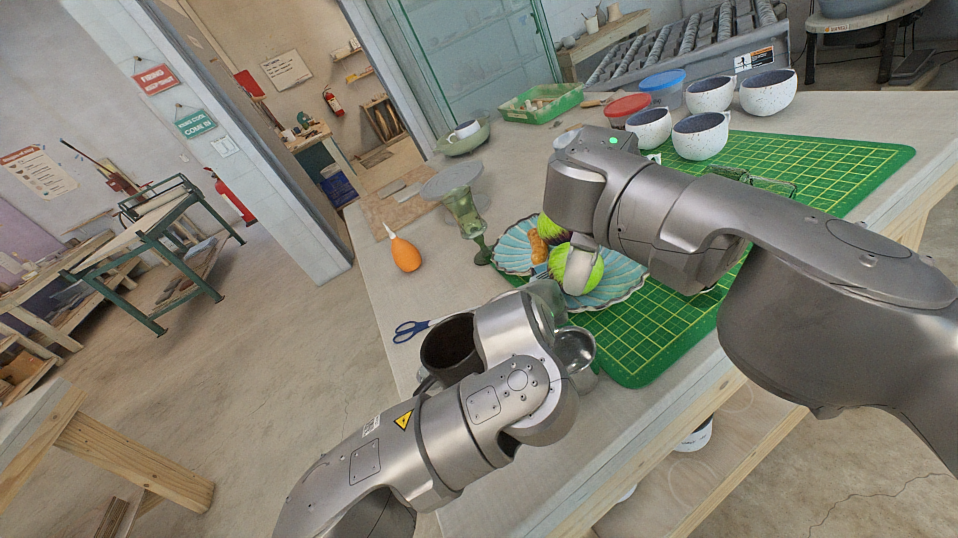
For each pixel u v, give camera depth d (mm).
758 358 156
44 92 4769
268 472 1656
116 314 4608
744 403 927
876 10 2094
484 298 665
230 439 1931
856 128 646
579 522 417
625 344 474
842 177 562
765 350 153
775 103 749
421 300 737
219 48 5213
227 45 5413
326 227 2983
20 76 4633
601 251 608
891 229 547
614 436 393
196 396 2389
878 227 517
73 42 4734
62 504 2033
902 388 132
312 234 2837
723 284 490
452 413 222
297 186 2786
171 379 2702
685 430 461
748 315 159
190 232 5988
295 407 1936
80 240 5417
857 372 136
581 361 471
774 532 900
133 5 2006
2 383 3440
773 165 647
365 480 209
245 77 4107
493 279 700
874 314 126
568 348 465
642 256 203
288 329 2629
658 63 1611
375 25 2555
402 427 224
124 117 5183
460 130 1365
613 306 532
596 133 265
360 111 6504
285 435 1800
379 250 1006
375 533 213
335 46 6012
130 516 1425
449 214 978
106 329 4272
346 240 3311
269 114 5271
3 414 1262
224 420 2078
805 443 1013
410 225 1062
